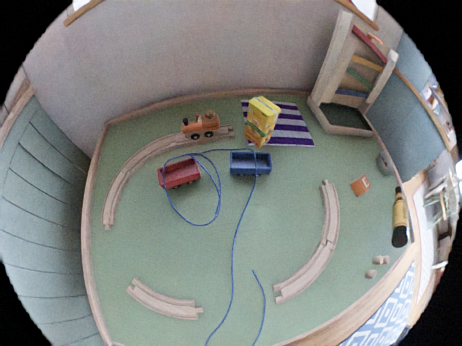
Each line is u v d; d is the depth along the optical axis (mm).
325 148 353
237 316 207
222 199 300
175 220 283
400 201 231
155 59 283
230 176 320
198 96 413
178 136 352
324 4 120
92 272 224
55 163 300
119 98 352
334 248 239
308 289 220
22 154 129
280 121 387
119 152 355
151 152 339
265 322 198
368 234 252
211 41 273
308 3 137
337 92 328
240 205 295
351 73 250
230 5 177
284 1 151
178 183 281
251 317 205
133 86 336
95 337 184
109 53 207
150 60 281
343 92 323
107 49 193
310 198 297
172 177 290
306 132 372
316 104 381
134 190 309
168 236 270
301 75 393
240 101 423
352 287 205
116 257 246
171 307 203
